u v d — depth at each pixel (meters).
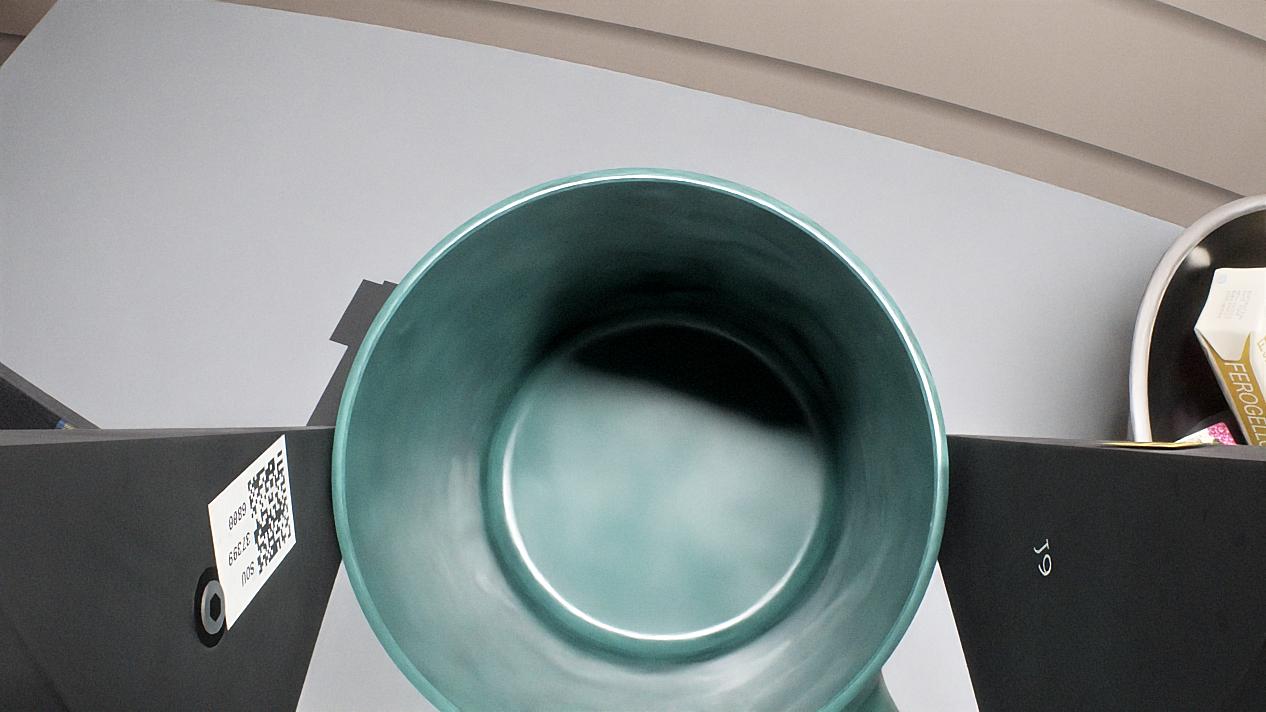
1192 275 0.396
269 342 0.472
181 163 0.534
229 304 0.484
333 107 0.551
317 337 0.473
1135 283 0.486
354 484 0.132
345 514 0.128
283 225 0.508
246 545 0.099
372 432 0.139
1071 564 0.090
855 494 0.192
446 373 0.169
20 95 0.573
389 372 0.140
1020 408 0.450
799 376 0.222
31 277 0.496
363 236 0.504
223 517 0.093
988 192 0.515
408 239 0.502
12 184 0.532
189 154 0.537
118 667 0.071
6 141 0.552
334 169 0.527
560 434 0.227
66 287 0.492
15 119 0.562
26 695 0.057
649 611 0.220
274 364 0.466
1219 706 0.061
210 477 0.091
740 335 0.226
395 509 0.150
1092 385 0.456
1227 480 0.063
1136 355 0.345
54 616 0.062
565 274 0.176
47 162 0.540
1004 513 0.110
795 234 0.133
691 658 0.211
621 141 0.533
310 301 0.484
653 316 0.228
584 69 0.562
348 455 0.130
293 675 0.113
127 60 0.583
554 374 0.229
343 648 0.397
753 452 0.224
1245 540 0.060
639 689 0.177
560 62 0.566
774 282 0.167
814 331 0.177
